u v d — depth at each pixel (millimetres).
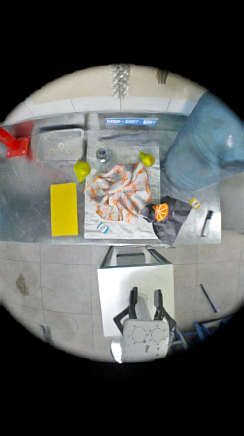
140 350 215
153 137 646
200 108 490
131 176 567
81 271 1429
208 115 523
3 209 622
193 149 641
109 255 968
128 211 586
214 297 1401
